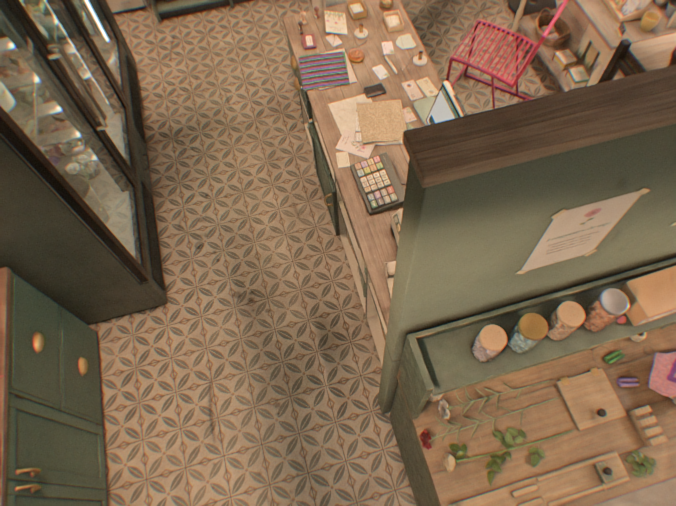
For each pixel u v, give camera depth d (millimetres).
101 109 2499
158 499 2534
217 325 2948
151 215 3086
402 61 2610
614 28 2888
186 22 4158
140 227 2815
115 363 2858
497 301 1520
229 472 2584
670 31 2866
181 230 3249
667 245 1515
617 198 1104
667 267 1594
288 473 2576
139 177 3094
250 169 3458
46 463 2058
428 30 4049
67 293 2578
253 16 4173
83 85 2354
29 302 2233
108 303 2781
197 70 3903
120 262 2490
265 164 3475
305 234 3215
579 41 3641
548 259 1319
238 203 3334
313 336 2905
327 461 2598
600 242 1324
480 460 1748
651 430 1737
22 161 1770
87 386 2564
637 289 1478
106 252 2368
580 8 2991
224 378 2806
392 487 2535
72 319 2595
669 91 869
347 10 2799
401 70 2582
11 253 2181
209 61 3945
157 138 3602
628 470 1724
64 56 2206
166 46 4033
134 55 3994
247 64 3920
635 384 1829
